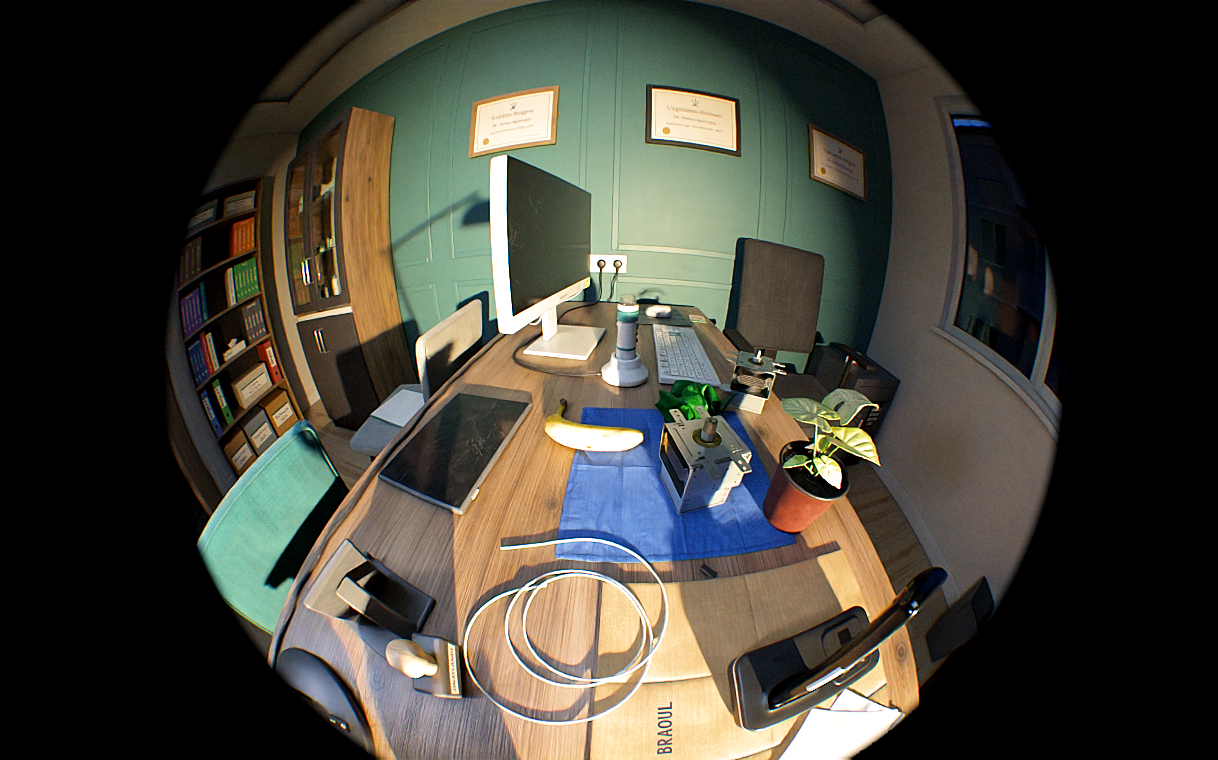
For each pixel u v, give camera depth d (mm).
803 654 106
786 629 151
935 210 538
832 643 103
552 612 192
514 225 436
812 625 145
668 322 979
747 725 60
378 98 647
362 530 217
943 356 683
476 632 158
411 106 748
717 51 636
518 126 891
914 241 775
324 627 77
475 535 259
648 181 1030
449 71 670
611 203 1084
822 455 250
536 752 54
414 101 734
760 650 124
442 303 1314
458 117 840
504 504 305
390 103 697
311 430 268
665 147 947
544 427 427
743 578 215
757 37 522
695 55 670
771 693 87
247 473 117
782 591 191
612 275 1238
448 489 301
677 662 144
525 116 866
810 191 956
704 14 486
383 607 120
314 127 558
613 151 969
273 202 633
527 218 474
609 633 174
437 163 956
